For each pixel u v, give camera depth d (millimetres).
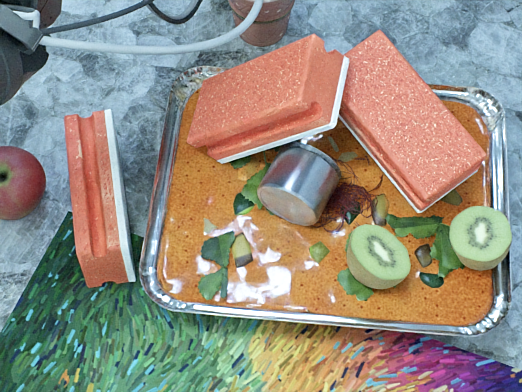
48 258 951
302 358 903
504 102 1047
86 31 1088
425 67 1069
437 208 931
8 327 915
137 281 940
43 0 664
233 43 1082
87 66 1065
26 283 938
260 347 908
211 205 930
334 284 890
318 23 1098
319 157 881
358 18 1102
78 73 1060
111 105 1040
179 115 974
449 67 1069
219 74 935
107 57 1071
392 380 894
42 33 661
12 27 649
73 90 1049
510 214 980
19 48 676
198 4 930
